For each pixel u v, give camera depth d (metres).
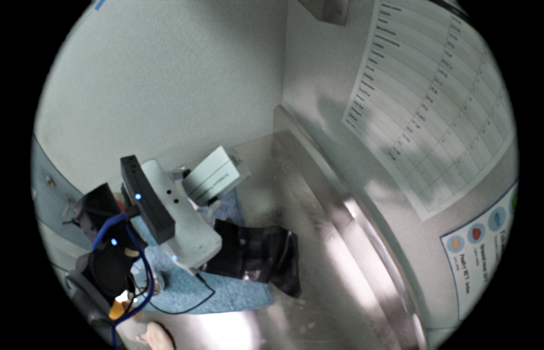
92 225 0.065
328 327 0.163
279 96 0.412
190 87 0.276
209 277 0.223
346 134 0.247
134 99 0.214
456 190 0.079
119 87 0.170
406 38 0.078
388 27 0.088
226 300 0.198
